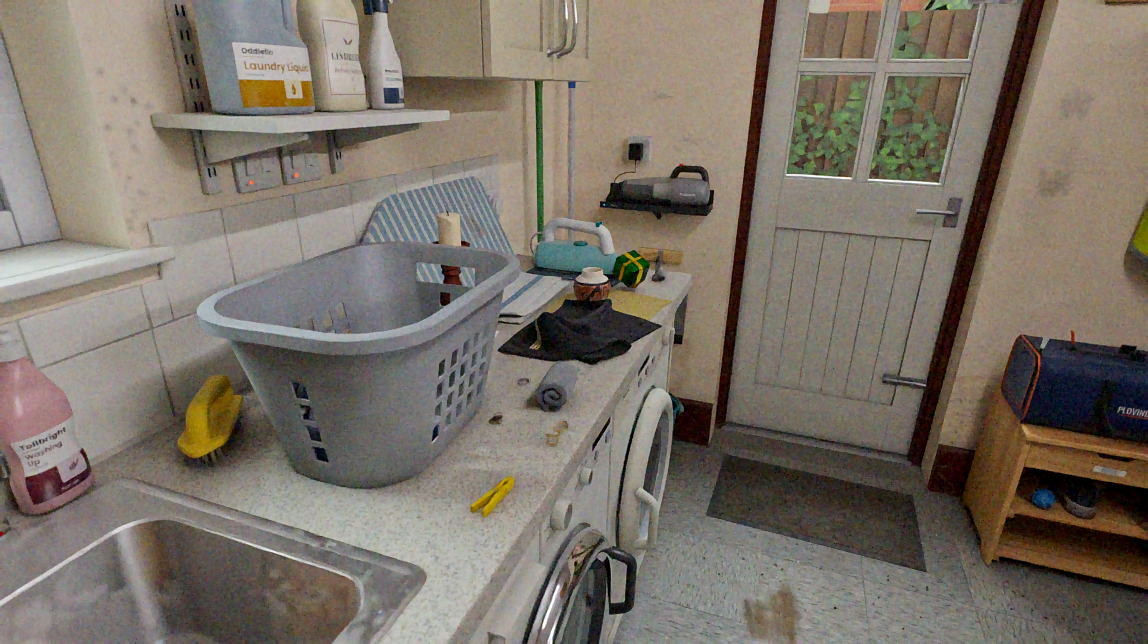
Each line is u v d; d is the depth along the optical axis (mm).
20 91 820
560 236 2434
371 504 765
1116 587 1871
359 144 1260
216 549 719
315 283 925
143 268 873
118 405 858
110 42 791
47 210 870
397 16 1140
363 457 762
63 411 737
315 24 928
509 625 775
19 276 724
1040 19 1854
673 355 2510
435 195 1476
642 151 2216
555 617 938
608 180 2351
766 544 2018
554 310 1439
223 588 736
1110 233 1872
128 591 728
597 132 2302
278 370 715
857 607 1778
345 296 987
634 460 1429
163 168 880
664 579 1865
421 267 1354
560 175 2342
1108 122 1783
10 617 617
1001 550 1941
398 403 734
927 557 1976
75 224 875
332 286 960
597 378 1109
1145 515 1791
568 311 1421
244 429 923
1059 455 1768
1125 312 1928
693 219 2291
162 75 860
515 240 2041
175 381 935
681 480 2339
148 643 756
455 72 1139
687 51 2100
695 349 2468
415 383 738
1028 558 1910
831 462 2473
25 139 833
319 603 682
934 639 1679
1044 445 1773
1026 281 1992
